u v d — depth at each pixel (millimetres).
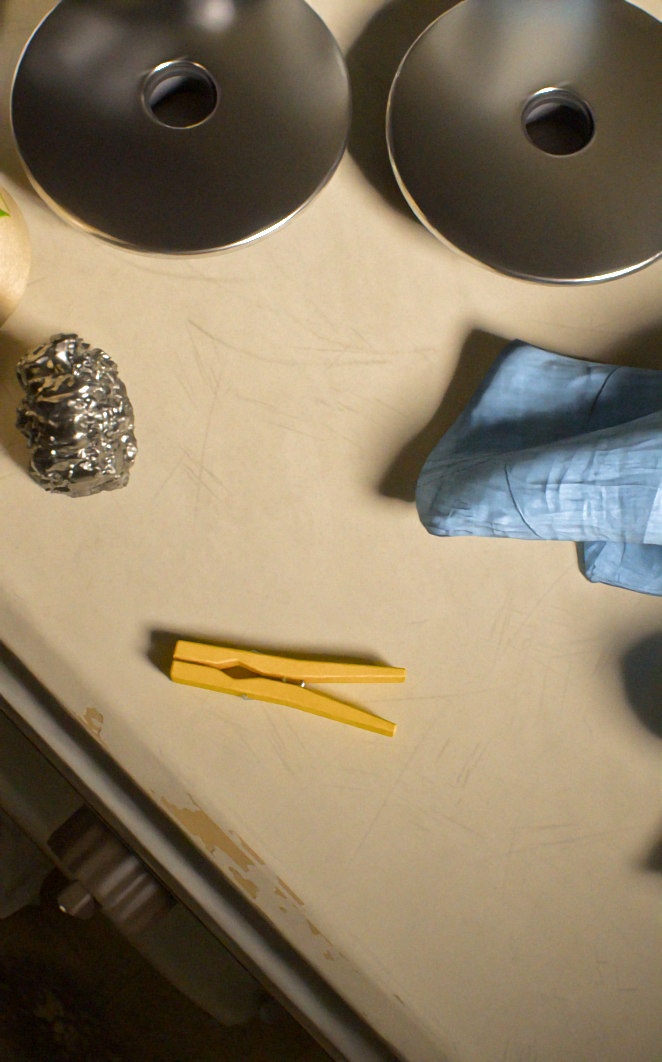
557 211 562
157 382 568
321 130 569
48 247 580
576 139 599
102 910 808
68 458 509
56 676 546
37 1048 1356
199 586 549
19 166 588
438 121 571
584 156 567
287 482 560
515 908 524
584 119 577
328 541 555
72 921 1386
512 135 568
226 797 530
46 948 1379
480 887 526
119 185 559
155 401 566
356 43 606
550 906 525
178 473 559
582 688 544
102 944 1382
